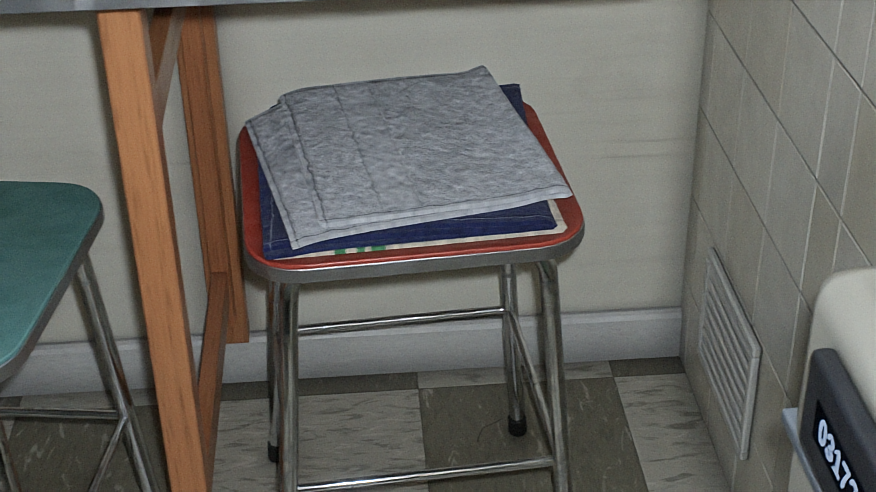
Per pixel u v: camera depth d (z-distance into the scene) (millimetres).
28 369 1735
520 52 1574
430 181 1220
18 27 1515
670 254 1734
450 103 1352
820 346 729
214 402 1422
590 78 1598
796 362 1308
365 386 1758
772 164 1352
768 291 1386
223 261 1617
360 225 1166
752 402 1454
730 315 1503
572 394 1736
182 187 1633
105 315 1336
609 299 1763
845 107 1141
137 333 1736
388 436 1673
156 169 1085
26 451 1663
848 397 669
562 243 1194
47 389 1753
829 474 687
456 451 1647
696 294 1686
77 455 1655
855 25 1110
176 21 1283
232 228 1632
